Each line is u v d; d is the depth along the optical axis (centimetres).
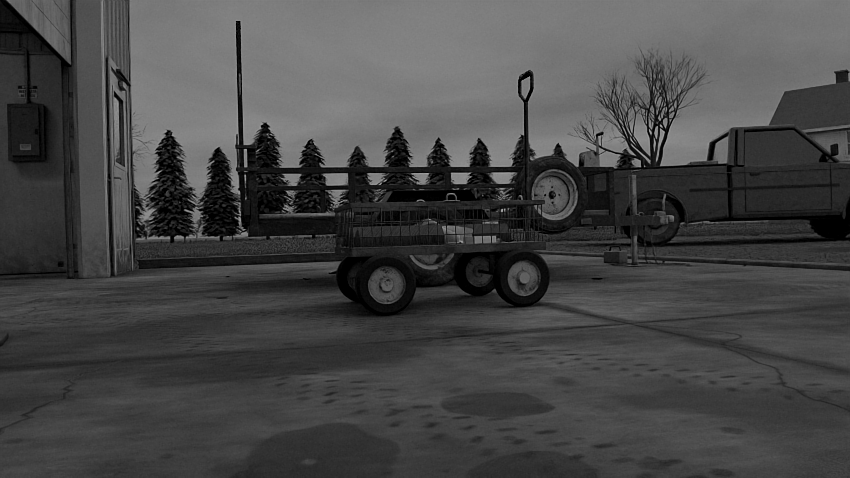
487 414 118.8
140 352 194.2
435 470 91.5
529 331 213.8
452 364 164.8
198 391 142.7
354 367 164.5
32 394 142.6
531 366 159.3
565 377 146.3
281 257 806.4
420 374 154.2
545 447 99.7
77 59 590.8
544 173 423.8
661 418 112.4
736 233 1516.0
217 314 286.8
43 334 237.1
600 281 399.9
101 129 596.5
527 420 114.2
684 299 289.6
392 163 4705.0
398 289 268.6
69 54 583.4
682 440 100.3
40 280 586.4
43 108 709.1
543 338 199.2
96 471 93.8
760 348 170.9
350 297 317.2
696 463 90.3
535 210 421.8
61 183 722.9
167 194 4117.3
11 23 721.8
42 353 196.0
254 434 110.5
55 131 721.0
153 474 92.3
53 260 721.0
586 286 369.5
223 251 1204.1
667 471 87.8
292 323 250.8
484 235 316.8
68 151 596.5
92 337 227.0
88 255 594.0
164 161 4312.4
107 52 634.9
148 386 148.6
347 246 281.0
